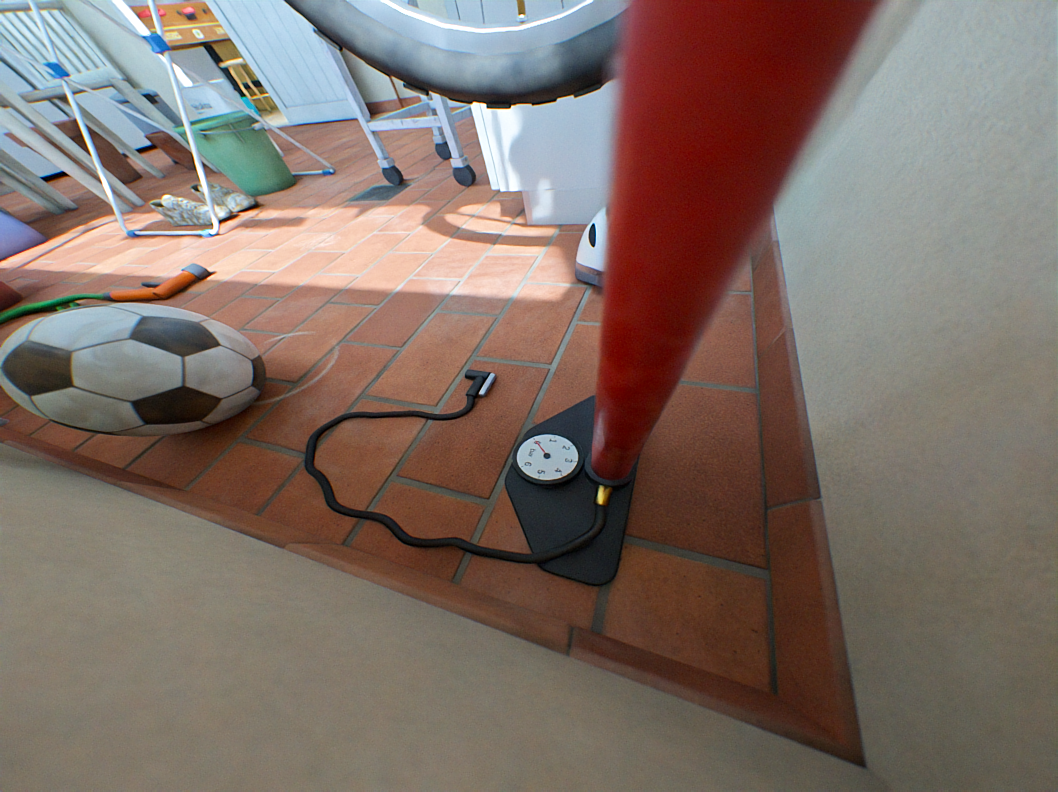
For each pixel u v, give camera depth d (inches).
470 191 39.54
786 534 10.42
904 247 8.89
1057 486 4.72
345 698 4.12
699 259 2.91
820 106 2.02
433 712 4.34
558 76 13.27
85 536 7.11
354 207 41.53
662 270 3.09
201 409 15.39
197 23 107.32
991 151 7.07
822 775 5.61
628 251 3.12
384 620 7.09
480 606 9.57
